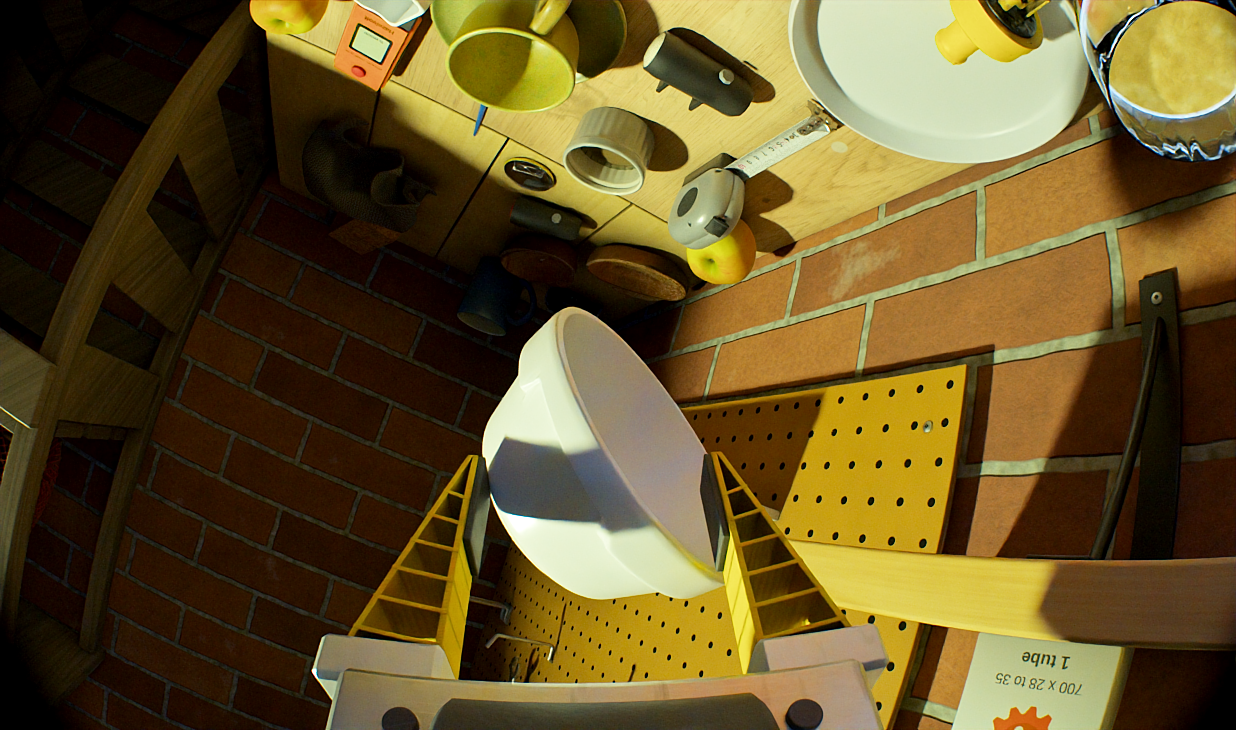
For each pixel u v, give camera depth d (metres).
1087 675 0.143
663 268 0.732
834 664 0.092
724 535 0.146
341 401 0.905
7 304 0.617
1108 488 0.247
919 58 0.345
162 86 0.794
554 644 0.675
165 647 0.684
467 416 0.996
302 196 0.922
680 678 0.459
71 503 0.652
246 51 0.579
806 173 0.521
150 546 0.711
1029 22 0.249
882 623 0.323
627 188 0.560
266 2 0.381
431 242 0.936
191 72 0.485
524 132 0.592
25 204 0.663
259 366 0.852
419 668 0.105
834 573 0.199
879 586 0.179
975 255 0.404
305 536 0.839
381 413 0.932
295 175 0.840
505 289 0.899
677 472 0.232
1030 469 0.300
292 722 0.755
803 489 0.442
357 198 0.703
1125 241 0.285
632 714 0.072
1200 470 0.199
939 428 0.352
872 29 0.340
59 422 0.458
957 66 0.337
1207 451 0.198
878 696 0.296
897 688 0.288
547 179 0.658
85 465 0.678
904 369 0.430
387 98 0.592
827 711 0.084
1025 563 0.136
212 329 0.823
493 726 0.067
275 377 0.862
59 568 0.616
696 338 0.746
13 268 0.628
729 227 0.522
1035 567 0.132
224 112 0.848
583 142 0.507
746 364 0.626
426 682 0.088
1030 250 0.357
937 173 0.456
